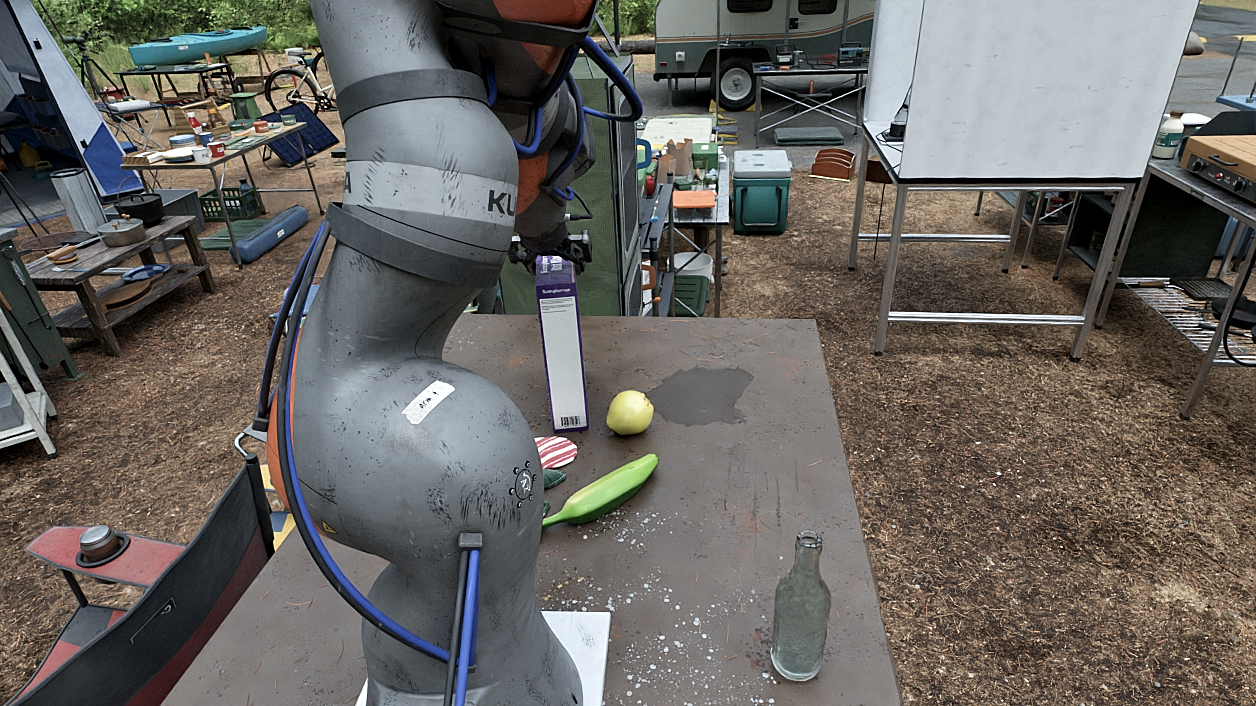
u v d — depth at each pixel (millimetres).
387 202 521
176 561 1136
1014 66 2662
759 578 959
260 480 1342
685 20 8163
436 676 631
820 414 1284
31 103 6660
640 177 2196
